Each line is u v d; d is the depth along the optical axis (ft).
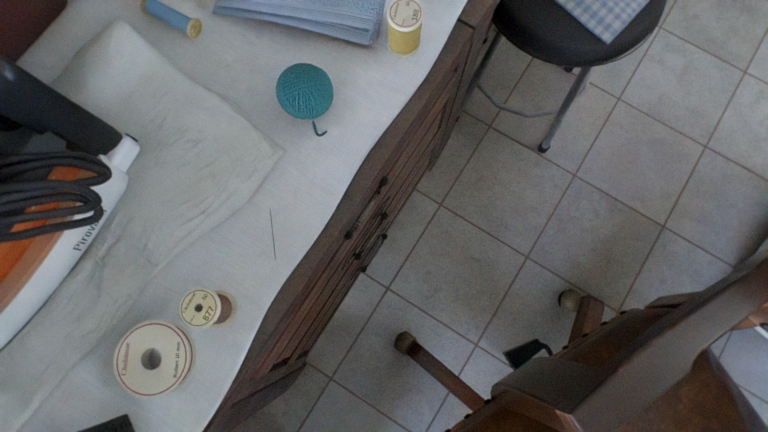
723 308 1.271
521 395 1.574
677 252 3.839
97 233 1.366
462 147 4.026
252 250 1.360
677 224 3.886
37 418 1.274
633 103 4.100
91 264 1.347
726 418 1.828
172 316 1.327
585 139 4.036
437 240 3.868
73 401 1.282
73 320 1.311
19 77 1.038
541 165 3.991
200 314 1.178
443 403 3.620
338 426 3.585
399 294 3.784
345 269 2.482
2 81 1.018
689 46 4.206
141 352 1.264
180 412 1.274
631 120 4.069
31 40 1.477
